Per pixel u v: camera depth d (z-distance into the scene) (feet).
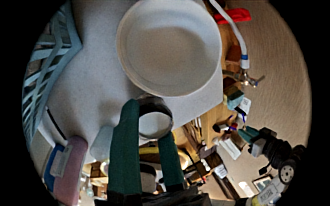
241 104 1.675
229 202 0.533
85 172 5.333
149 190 0.833
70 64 0.234
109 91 0.388
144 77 0.327
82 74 0.292
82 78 0.301
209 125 1.639
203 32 0.265
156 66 0.383
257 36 0.555
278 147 0.239
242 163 2.078
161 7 0.182
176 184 0.263
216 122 1.682
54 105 0.259
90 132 0.449
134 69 0.288
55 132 0.317
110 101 0.413
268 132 0.408
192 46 0.357
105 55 0.301
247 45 0.849
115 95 0.408
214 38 0.243
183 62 0.402
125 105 0.322
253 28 0.523
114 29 0.253
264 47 0.553
